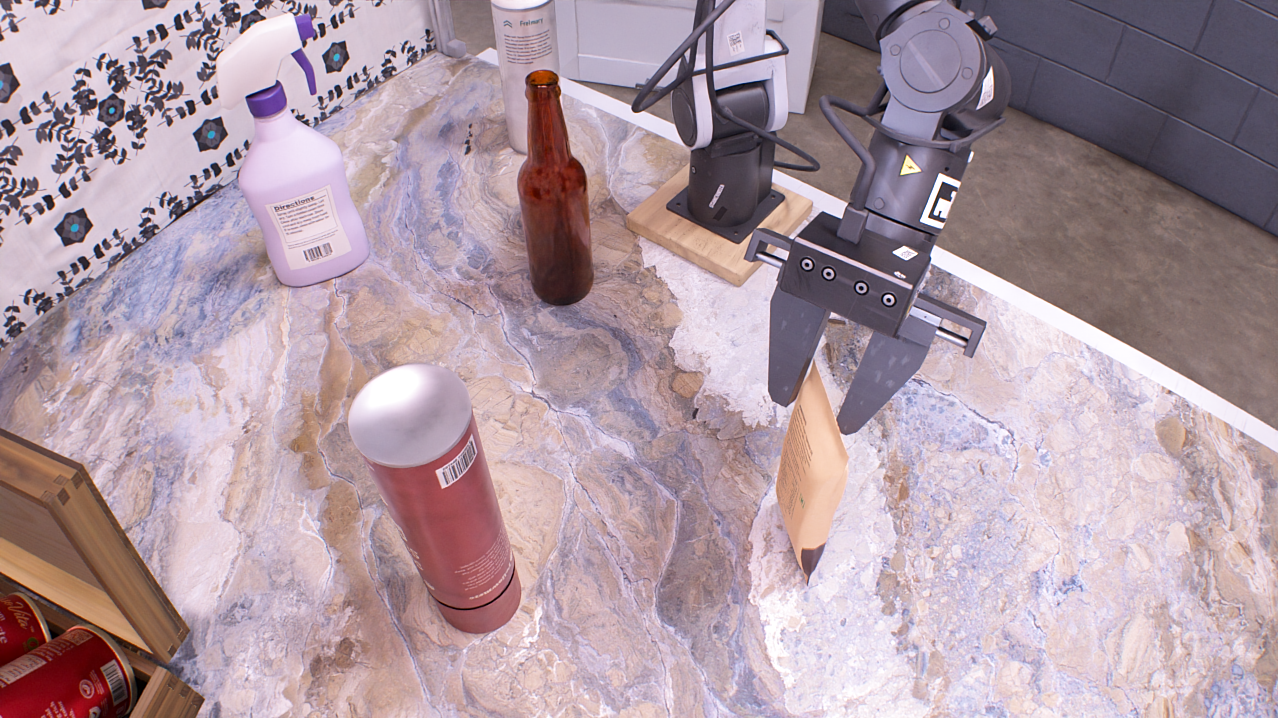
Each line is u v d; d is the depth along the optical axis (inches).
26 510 19.60
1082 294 77.53
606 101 40.59
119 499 26.55
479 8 111.44
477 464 18.52
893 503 26.64
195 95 33.30
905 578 25.00
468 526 19.36
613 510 26.57
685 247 32.99
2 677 17.40
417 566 21.12
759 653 23.62
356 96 40.98
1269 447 27.78
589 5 91.26
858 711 22.48
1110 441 27.99
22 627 20.11
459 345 30.79
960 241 81.91
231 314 31.86
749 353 30.52
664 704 22.72
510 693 22.89
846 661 23.41
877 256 16.98
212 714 22.13
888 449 27.93
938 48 17.38
